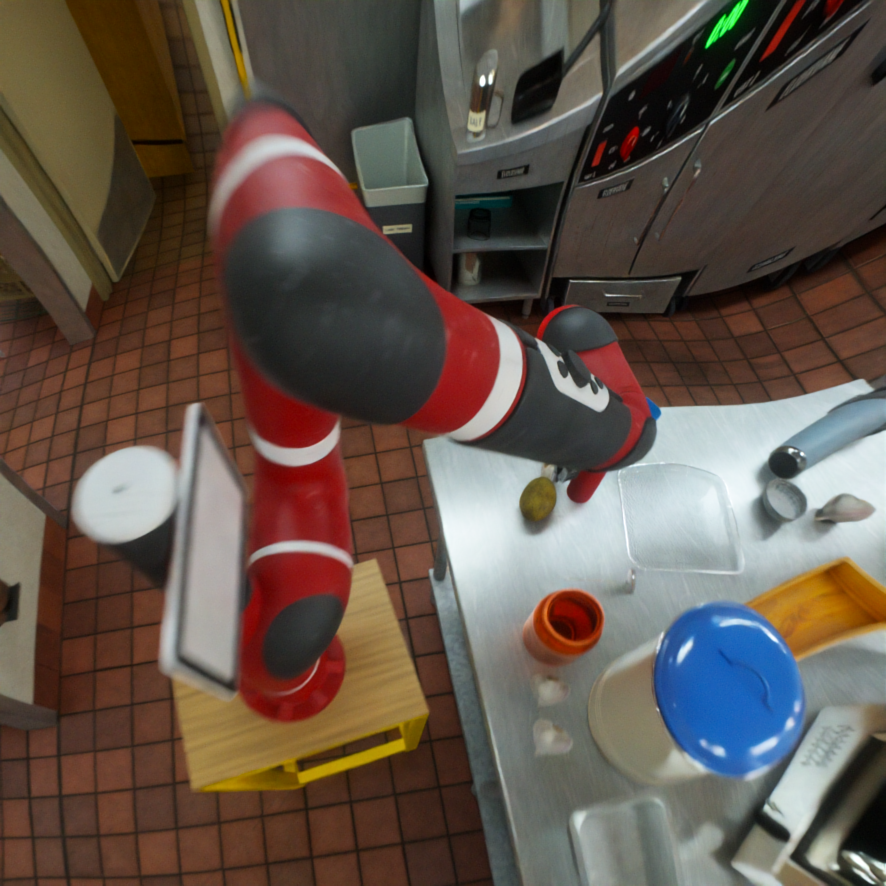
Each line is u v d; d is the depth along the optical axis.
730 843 0.823
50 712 1.875
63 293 2.282
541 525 1.053
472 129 1.536
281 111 0.289
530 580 1.015
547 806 0.877
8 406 2.495
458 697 1.591
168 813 1.772
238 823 1.747
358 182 2.118
